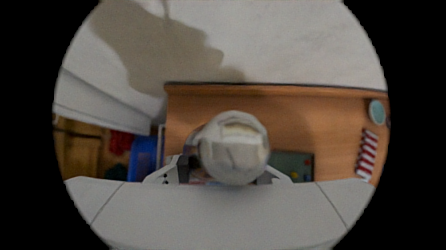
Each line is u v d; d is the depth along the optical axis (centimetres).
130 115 70.0
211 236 5.4
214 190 7.7
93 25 21.8
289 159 45.0
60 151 82.9
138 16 21.9
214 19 23.5
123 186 7.6
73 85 37.1
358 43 26.4
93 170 115.7
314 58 33.6
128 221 5.7
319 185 7.9
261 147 7.0
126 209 6.3
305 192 7.5
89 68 35.6
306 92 47.0
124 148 124.8
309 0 18.9
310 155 45.4
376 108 49.1
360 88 49.4
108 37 25.6
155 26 24.4
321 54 31.9
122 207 6.3
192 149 12.0
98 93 48.3
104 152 128.2
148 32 25.6
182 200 7.0
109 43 27.3
